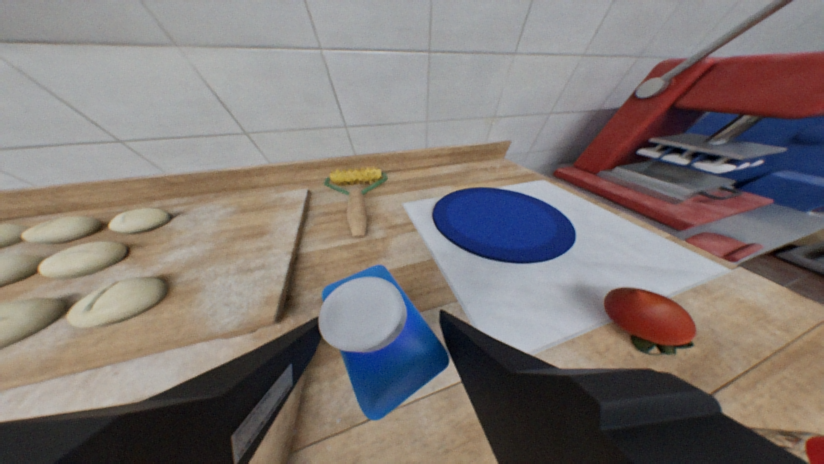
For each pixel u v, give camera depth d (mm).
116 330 183
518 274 257
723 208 441
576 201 404
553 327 203
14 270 223
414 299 230
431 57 363
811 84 290
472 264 271
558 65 445
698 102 385
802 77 294
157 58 273
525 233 303
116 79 277
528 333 198
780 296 231
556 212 349
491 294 234
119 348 171
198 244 276
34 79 258
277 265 245
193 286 221
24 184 343
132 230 286
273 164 425
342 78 351
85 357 165
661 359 180
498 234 302
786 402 157
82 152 331
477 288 241
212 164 405
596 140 555
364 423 148
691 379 169
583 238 313
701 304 223
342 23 296
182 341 175
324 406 156
